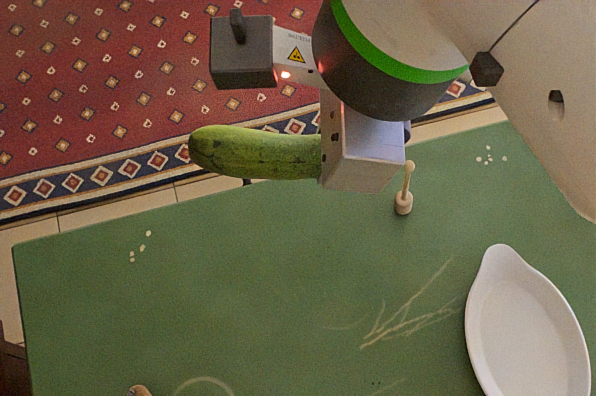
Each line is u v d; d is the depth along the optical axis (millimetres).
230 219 736
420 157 758
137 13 1454
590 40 263
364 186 481
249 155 551
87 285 715
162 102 1397
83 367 692
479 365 673
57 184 1340
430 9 315
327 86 449
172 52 1429
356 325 705
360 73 384
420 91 392
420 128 1392
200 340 700
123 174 1347
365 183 476
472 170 754
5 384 792
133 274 719
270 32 416
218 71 410
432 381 690
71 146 1368
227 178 1359
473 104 1394
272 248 727
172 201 1345
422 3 315
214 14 1455
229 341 700
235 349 698
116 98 1399
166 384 687
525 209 742
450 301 713
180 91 1404
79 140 1372
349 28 361
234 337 701
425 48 346
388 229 734
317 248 728
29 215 1322
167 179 1344
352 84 396
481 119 1398
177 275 719
